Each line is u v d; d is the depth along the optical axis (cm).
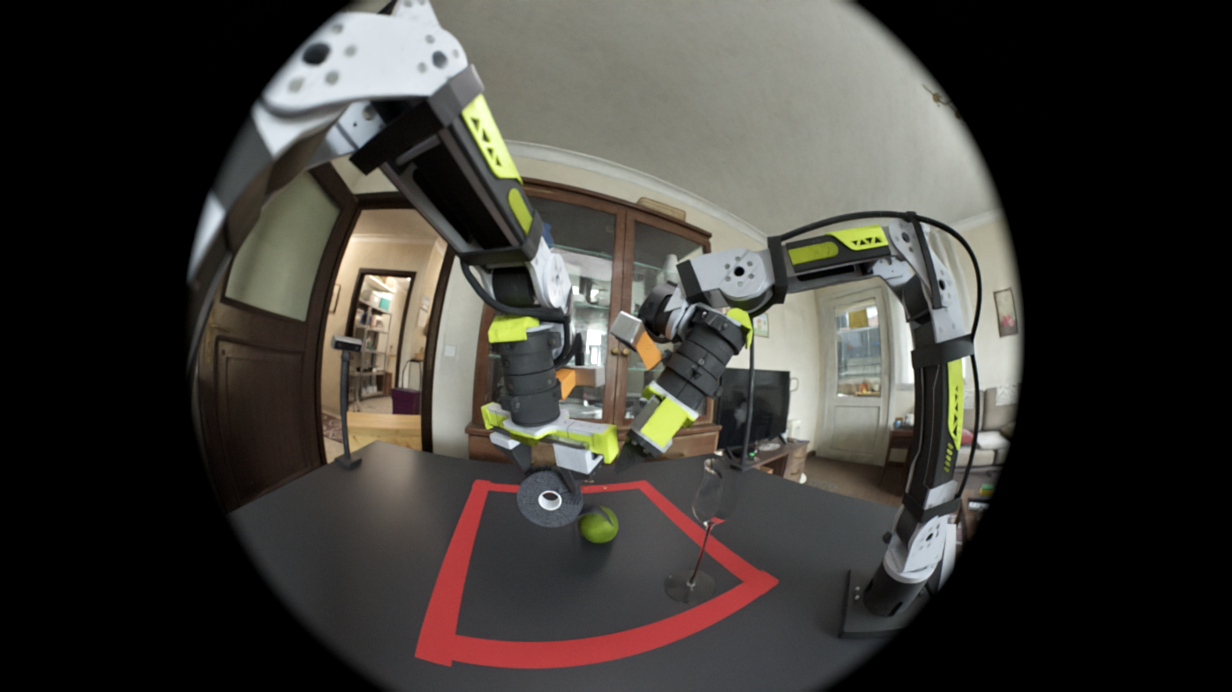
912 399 101.6
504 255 17.0
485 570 20.5
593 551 29.7
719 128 103.9
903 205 73.7
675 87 81.4
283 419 40.9
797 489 42.6
